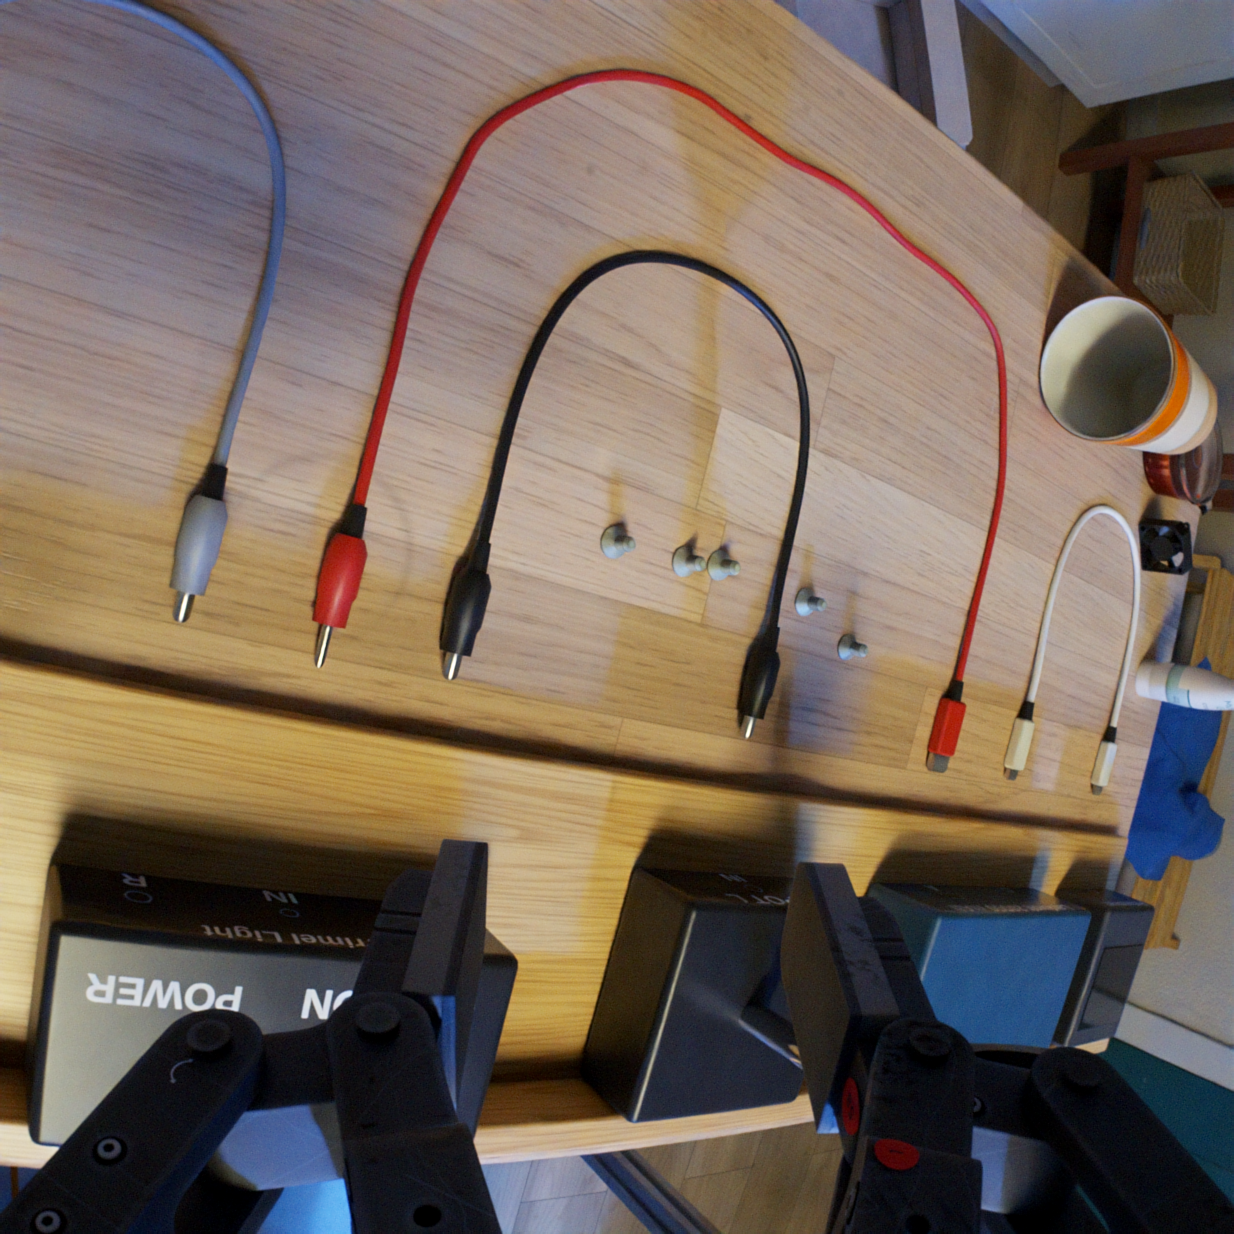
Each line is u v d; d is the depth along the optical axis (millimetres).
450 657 316
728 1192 1741
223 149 262
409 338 303
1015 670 503
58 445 249
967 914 415
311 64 272
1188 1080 1530
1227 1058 1469
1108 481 536
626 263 339
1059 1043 507
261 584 287
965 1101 97
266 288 272
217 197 264
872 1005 114
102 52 237
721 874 380
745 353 377
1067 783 550
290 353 283
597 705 359
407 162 294
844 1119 113
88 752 253
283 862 288
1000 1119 101
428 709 322
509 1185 1453
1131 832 1495
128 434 260
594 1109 337
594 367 341
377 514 305
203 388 270
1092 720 557
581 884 350
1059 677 529
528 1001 344
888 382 423
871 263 409
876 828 437
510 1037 342
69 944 214
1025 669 508
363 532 303
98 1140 80
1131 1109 95
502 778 327
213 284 267
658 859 369
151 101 248
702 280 361
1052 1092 98
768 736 408
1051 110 1895
